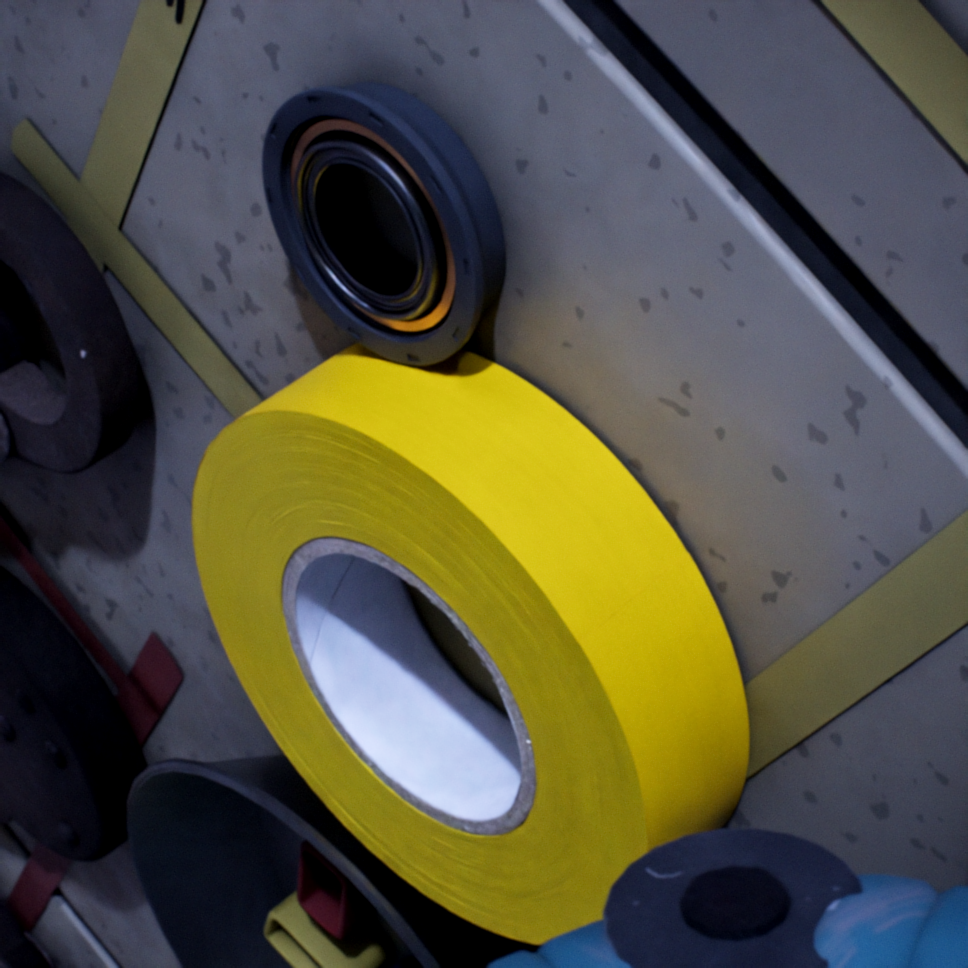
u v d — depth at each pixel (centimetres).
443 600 24.5
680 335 22.4
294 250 25.3
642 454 23.8
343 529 25.2
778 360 21.5
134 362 30.1
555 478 23.7
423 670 28.6
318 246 24.9
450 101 23.0
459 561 23.8
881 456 21.1
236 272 27.8
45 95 29.0
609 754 23.7
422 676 28.6
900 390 20.6
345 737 27.9
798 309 20.9
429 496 23.6
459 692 28.6
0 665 37.5
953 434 20.5
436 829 27.4
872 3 18.2
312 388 25.2
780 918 11.1
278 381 28.4
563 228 22.8
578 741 24.0
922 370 20.4
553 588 23.0
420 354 24.5
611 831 24.5
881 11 18.2
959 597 21.3
